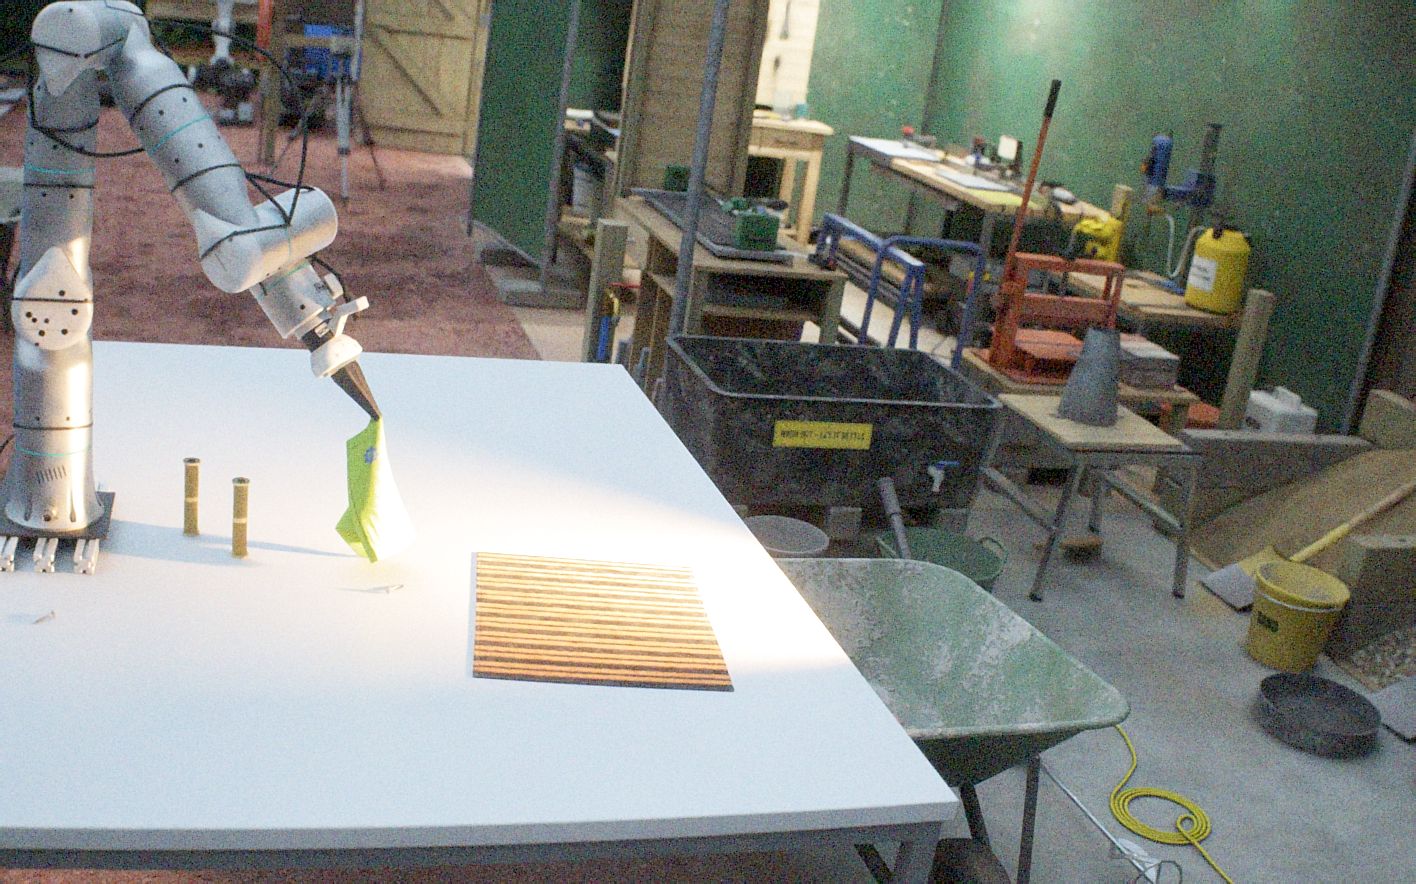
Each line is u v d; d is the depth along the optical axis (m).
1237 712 4.017
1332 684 4.110
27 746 1.669
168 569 2.181
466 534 2.478
